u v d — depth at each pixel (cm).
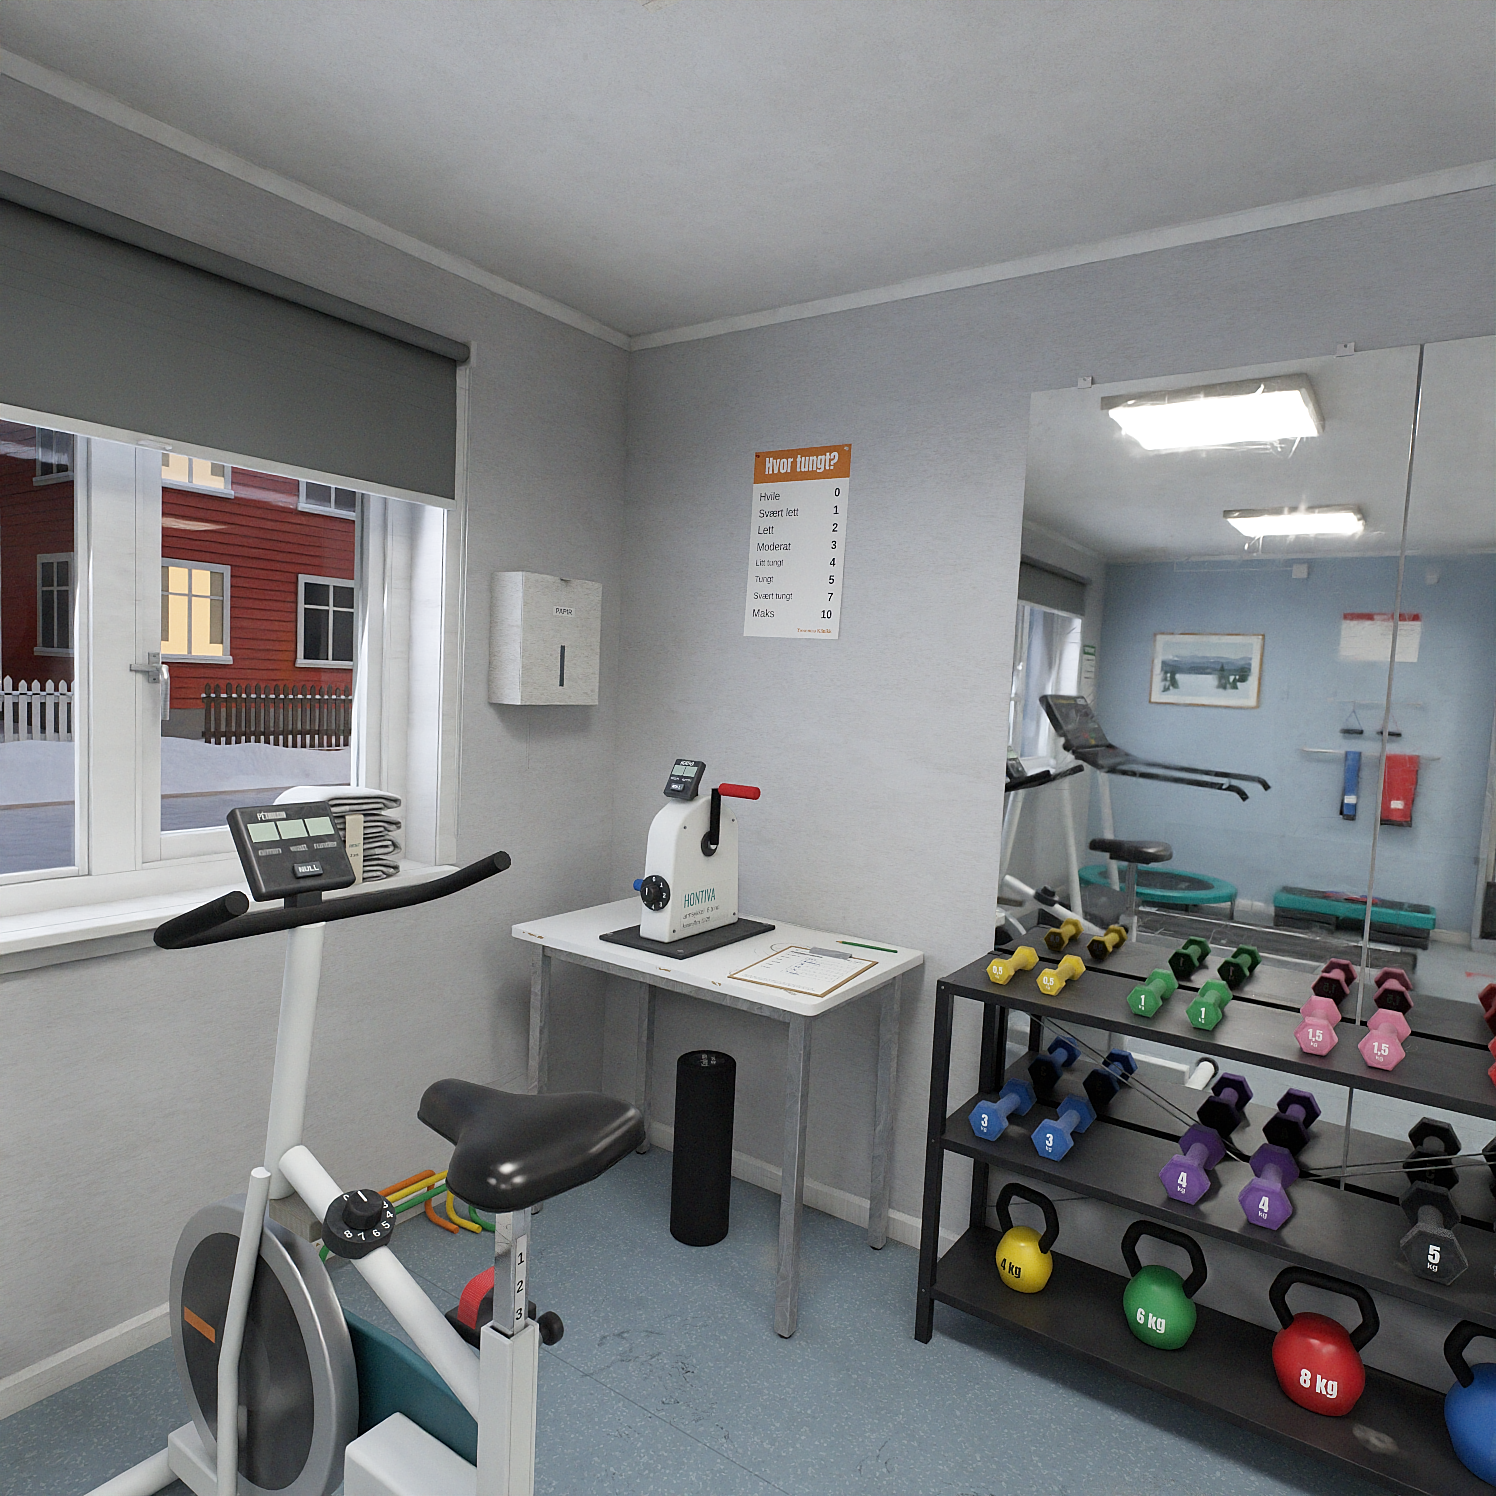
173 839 214.0
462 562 252.6
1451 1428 171.8
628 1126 119.4
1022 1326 203.7
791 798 271.0
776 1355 210.4
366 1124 244.1
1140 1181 197.3
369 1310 218.7
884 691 253.9
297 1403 145.2
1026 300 229.9
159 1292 206.1
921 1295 216.2
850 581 258.4
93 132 179.5
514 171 199.3
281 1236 148.3
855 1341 216.0
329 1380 140.6
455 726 255.0
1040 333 228.3
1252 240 203.2
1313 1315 188.1
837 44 154.8
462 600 253.6
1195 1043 183.0
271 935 219.8
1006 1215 220.5
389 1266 134.6
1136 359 216.7
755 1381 202.3
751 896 279.6
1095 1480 181.0
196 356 194.1
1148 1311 197.5
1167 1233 200.1
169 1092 204.4
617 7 148.6
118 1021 195.2
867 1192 261.9
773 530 271.1
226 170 197.9
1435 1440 177.0
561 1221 257.5
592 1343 211.4
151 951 199.2
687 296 260.8
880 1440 188.1
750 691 277.4
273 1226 149.6
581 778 295.9
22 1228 184.4
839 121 176.0
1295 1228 182.4
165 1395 190.9
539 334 268.7
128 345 184.2
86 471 194.9
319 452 216.6
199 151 193.0
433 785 253.5
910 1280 239.1
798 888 270.7
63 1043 187.5
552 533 278.4
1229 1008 201.9
